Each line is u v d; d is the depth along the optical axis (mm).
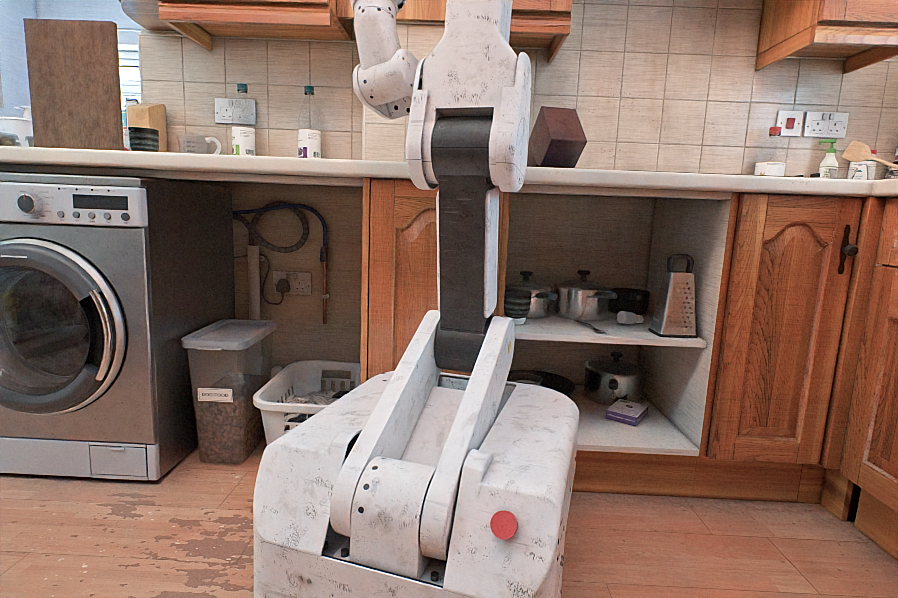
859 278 1299
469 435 870
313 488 855
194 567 1125
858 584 1158
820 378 1362
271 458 893
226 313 1824
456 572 756
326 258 1922
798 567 1207
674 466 1480
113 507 1332
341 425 984
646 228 1845
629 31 1793
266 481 880
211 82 1855
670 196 1318
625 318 1561
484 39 980
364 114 1660
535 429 1002
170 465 1502
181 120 1877
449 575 757
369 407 1079
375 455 878
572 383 1805
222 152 1891
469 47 989
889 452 1206
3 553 1144
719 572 1179
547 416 1070
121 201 1305
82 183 1306
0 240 1337
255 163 1289
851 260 1311
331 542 891
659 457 1477
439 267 1091
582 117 1842
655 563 1201
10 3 3978
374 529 792
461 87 995
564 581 1129
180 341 1527
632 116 1837
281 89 1852
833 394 1363
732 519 1393
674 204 1664
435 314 1163
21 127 1793
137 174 1369
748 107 1824
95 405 1403
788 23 1623
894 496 1185
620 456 1479
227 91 1857
